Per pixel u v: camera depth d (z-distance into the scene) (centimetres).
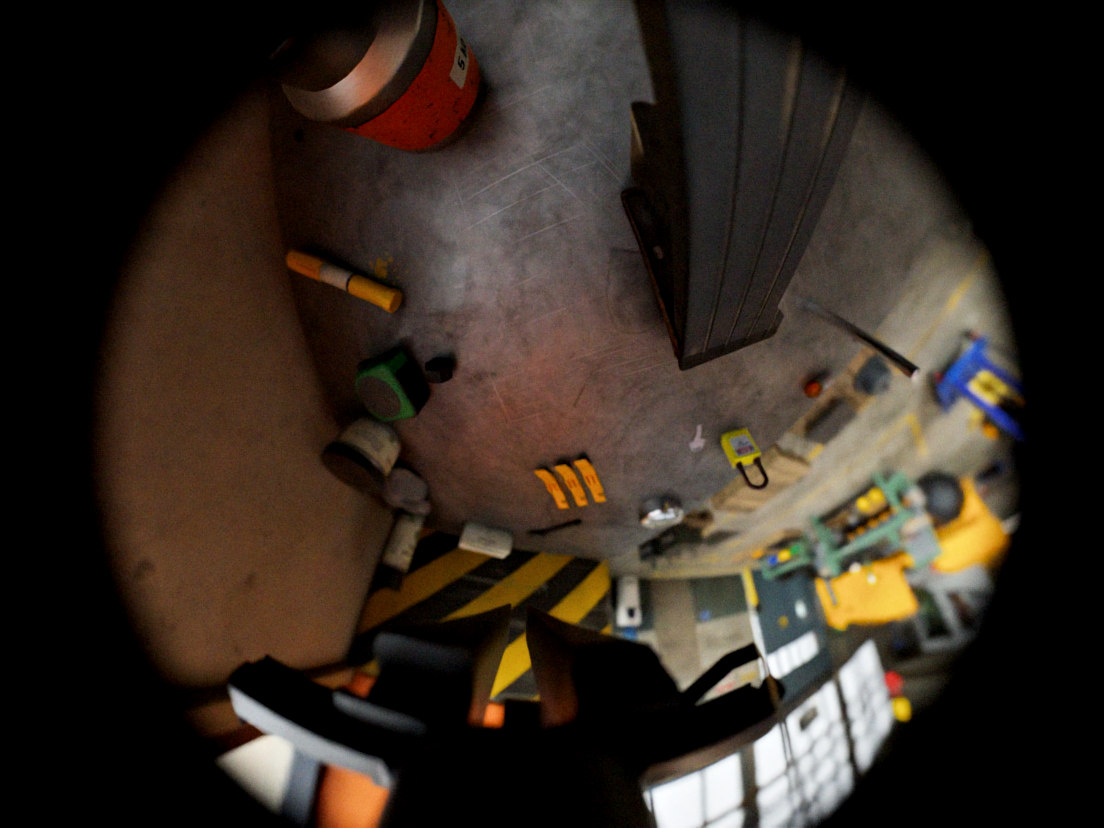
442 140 8.8
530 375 24.3
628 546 60.0
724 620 405.3
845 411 86.8
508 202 13.1
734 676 306.3
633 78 6.1
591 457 33.1
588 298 18.4
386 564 40.8
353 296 17.6
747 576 465.2
